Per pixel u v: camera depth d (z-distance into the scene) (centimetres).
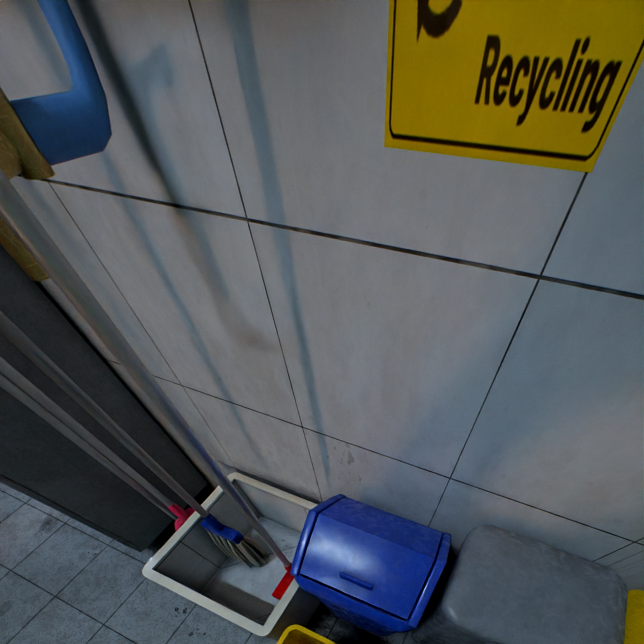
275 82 19.7
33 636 83.9
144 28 20.2
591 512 39.7
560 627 36.1
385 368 34.5
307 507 73.1
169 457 82.5
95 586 91.0
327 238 26.0
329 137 20.8
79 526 101.1
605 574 39.9
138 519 81.8
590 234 19.5
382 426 42.8
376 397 38.7
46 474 59.2
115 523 76.3
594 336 23.9
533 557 40.6
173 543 68.1
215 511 76.2
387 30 16.4
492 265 22.9
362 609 46.1
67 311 51.8
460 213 21.2
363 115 19.3
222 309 37.3
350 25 16.8
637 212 18.0
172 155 25.7
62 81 24.6
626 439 29.7
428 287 25.9
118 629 85.0
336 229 25.1
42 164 21.2
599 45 14.3
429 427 39.2
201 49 19.9
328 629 85.4
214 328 40.6
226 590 85.4
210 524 66.7
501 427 34.6
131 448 44.1
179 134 24.2
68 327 53.3
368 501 63.9
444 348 29.7
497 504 46.6
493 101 16.8
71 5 20.7
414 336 30.0
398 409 38.8
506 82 16.2
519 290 23.4
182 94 22.1
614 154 16.7
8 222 16.4
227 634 84.5
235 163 24.3
